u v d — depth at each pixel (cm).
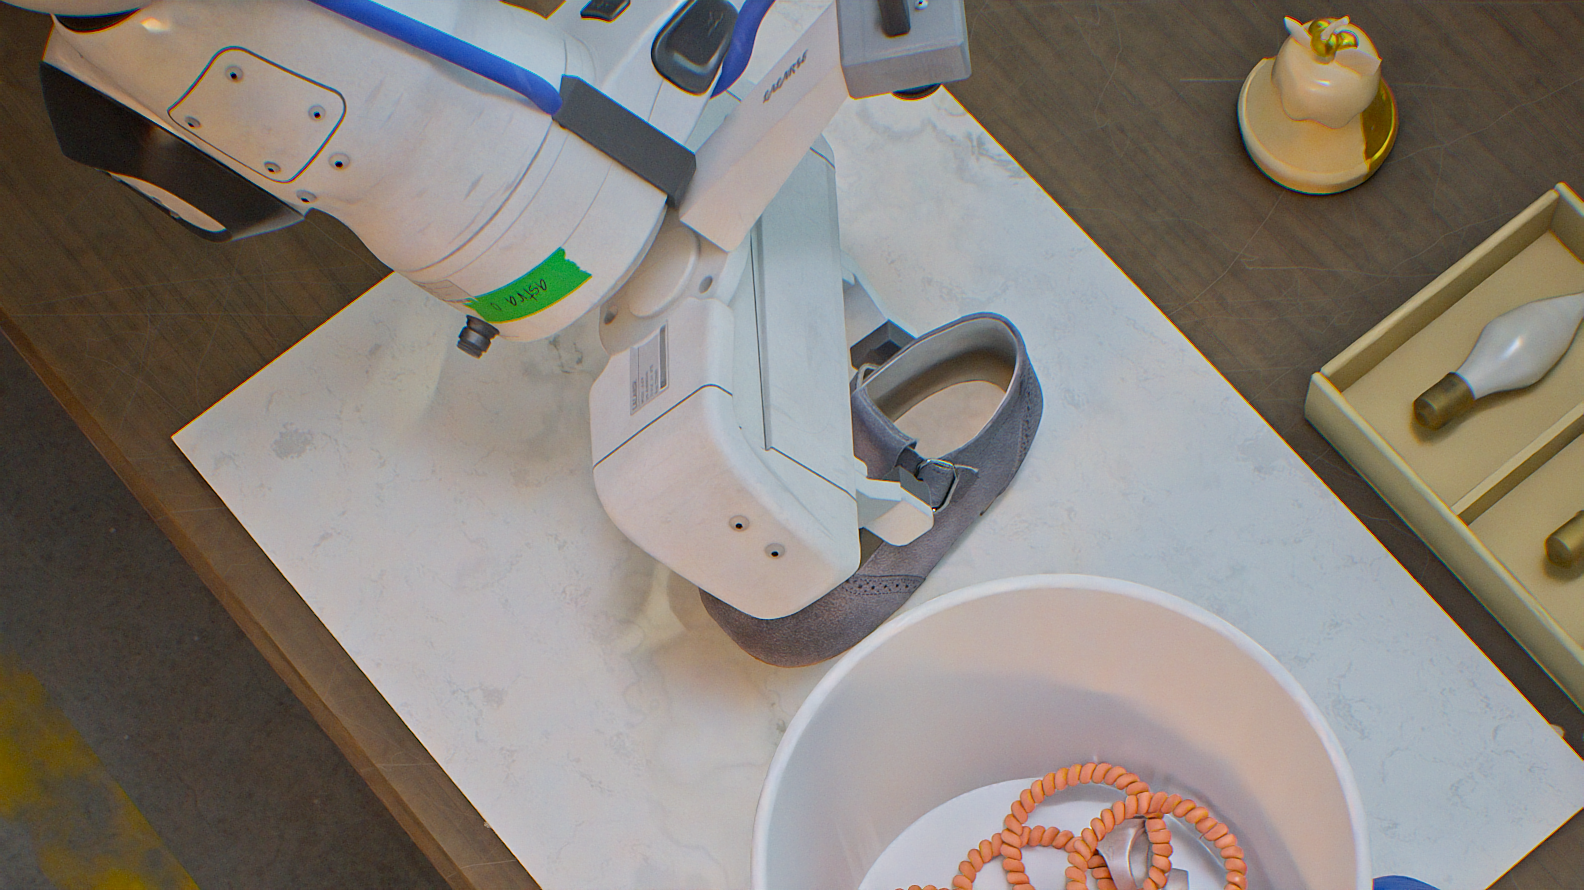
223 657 207.7
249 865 203.6
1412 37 119.3
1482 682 111.7
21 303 119.5
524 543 115.2
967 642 101.1
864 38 95.1
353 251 119.3
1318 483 114.1
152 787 205.5
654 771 112.5
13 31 122.9
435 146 94.6
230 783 205.2
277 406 117.3
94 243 120.0
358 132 93.2
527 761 112.9
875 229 117.9
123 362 118.5
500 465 116.1
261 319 118.7
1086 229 117.8
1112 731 106.7
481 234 96.5
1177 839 109.6
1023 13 120.5
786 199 107.9
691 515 99.0
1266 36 119.6
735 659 113.5
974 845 110.0
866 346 111.4
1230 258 117.1
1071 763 109.5
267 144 93.4
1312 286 116.6
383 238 97.5
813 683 113.1
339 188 94.9
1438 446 114.1
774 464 100.2
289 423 117.1
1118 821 106.7
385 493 116.1
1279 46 119.5
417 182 95.2
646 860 111.6
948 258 117.4
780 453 100.7
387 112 93.1
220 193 98.6
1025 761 109.4
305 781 205.0
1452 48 119.1
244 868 203.6
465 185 95.5
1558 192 113.8
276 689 206.8
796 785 99.2
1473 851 110.0
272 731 206.0
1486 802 110.4
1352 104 113.4
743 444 98.1
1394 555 113.5
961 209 117.9
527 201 96.1
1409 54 119.1
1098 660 102.6
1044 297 116.7
